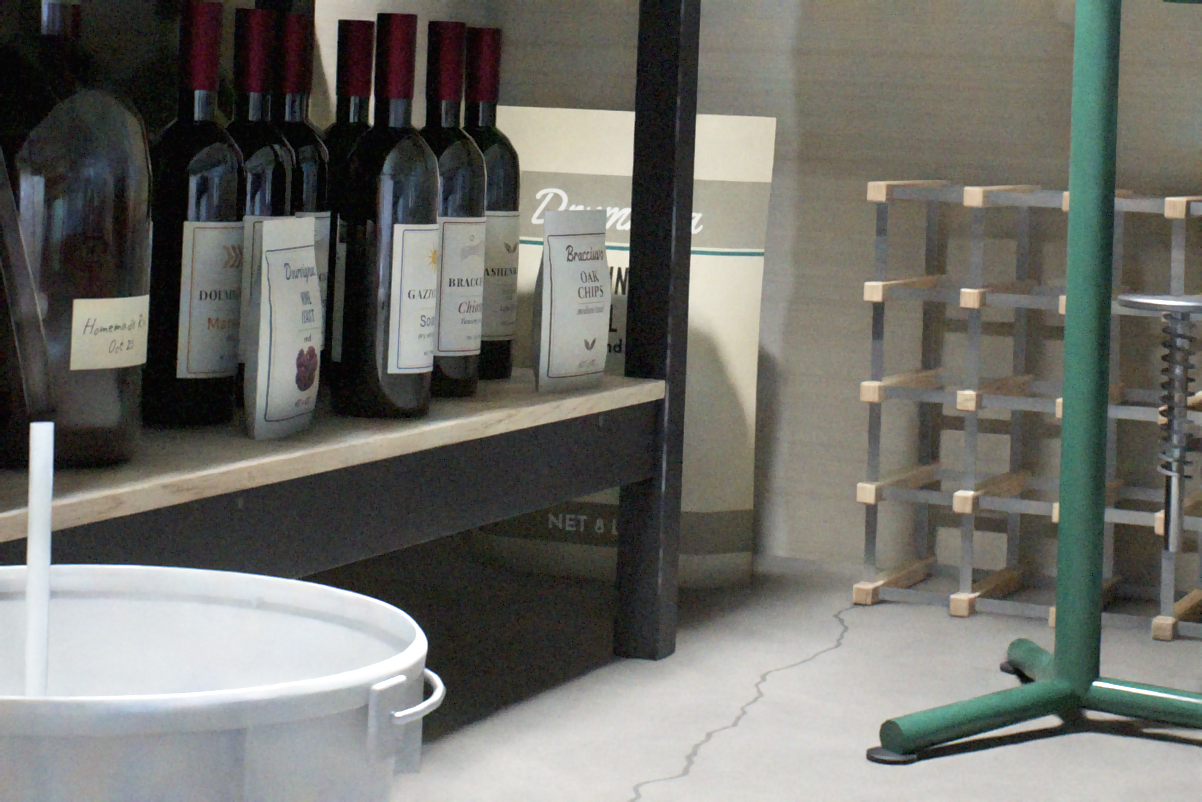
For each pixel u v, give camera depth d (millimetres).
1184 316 2165
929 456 2908
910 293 2711
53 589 1237
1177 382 2164
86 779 977
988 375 2888
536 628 2502
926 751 2083
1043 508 2647
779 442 2976
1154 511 2811
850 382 2948
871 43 2958
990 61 2905
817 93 2980
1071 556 2179
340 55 2252
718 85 3027
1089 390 2182
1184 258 2812
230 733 997
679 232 2401
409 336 2004
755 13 3014
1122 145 2844
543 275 2269
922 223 2925
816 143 2977
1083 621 2174
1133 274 2832
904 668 2393
